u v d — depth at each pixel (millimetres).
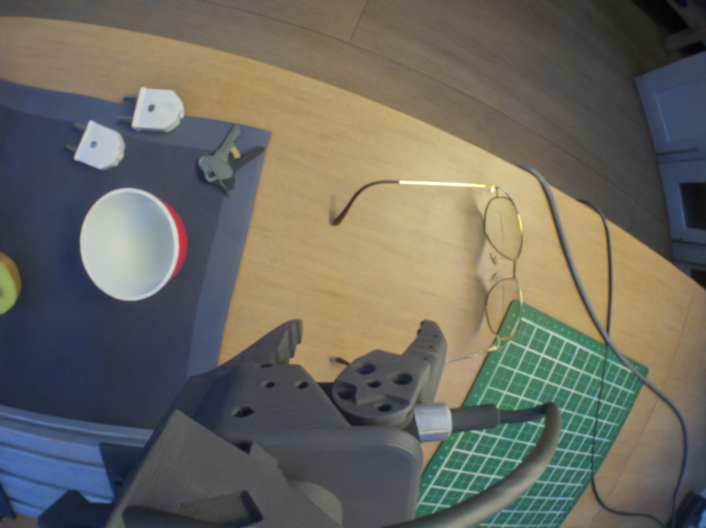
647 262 350
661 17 1065
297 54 833
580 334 333
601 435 363
